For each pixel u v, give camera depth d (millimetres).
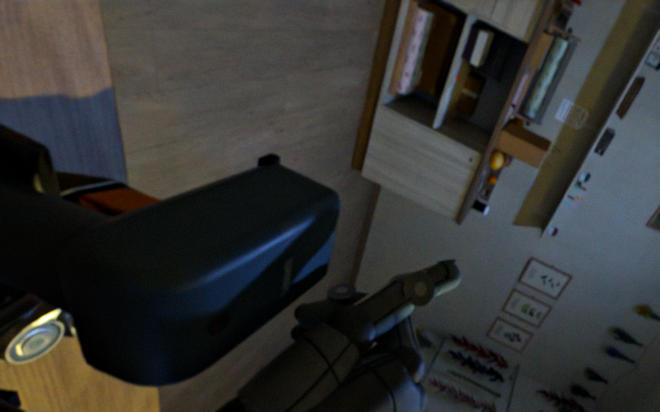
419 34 2319
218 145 1579
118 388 385
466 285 3727
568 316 3653
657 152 2777
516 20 2099
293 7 1613
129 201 170
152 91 1239
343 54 2087
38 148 158
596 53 2556
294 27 1669
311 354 168
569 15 2468
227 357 2428
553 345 3867
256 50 1538
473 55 2332
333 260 3336
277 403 154
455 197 2700
